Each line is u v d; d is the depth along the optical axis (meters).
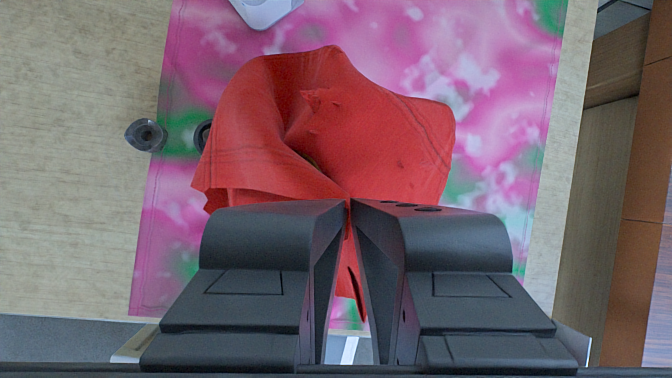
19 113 0.227
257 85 0.177
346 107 0.135
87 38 0.233
